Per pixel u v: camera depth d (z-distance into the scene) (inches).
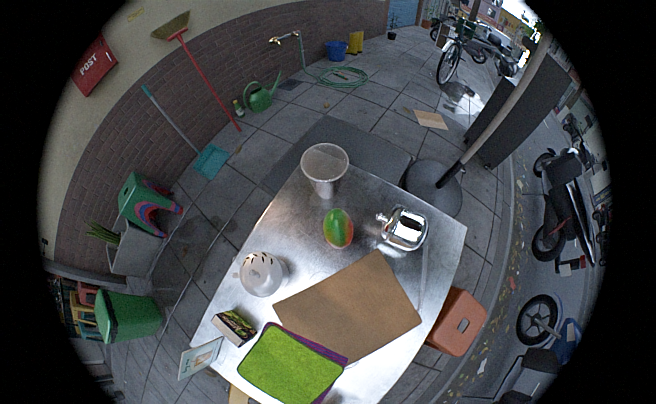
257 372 10.95
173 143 39.06
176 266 36.24
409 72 64.21
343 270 14.57
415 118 50.22
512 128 25.40
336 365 11.25
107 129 16.14
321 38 59.42
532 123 18.20
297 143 47.60
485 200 38.28
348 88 57.36
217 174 45.80
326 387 10.31
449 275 13.66
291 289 14.33
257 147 48.21
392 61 69.17
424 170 39.23
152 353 24.35
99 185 19.27
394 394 22.52
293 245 15.76
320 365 11.31
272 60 50.68
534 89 12.36
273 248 15.74
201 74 29.87
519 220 38.93
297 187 17.87
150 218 40.18
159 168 38.35
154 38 12.80
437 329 18.36
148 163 33.76
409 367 25.29
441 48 88.96
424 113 51.24
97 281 19.02
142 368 19.93
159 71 21.27
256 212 40.68
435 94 56.79
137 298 25.57
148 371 20.23
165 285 34.09
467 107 54.49
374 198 16.99
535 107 14.94
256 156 46.94
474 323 17.51
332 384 10.49
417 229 12.16
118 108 16.50
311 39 55.93
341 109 52.34
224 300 13.98
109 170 21.42
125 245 25.65
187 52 22.45
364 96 55.05
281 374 10.95
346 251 15.33
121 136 21.38
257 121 52.81
